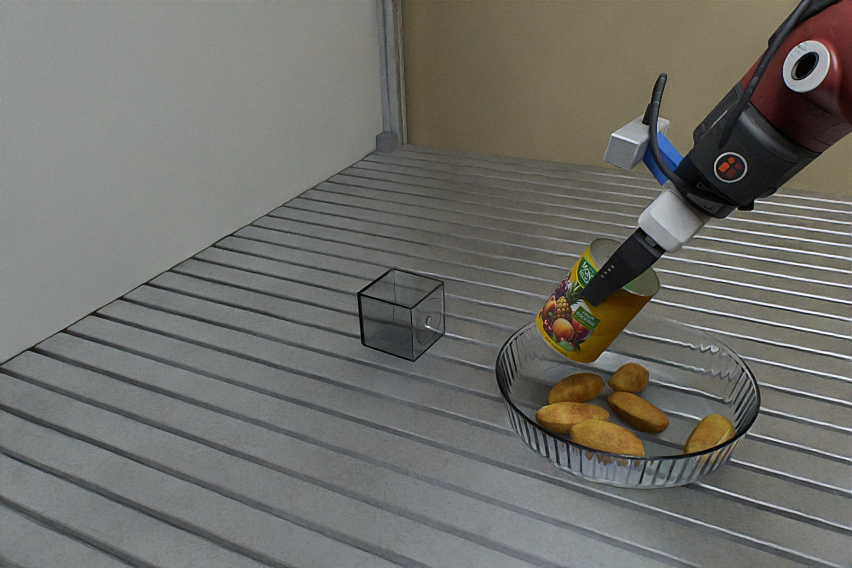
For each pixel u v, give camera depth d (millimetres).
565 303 677
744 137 508
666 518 641
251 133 1216
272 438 743
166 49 1021
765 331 895
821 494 652
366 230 1213
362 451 721
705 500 649
